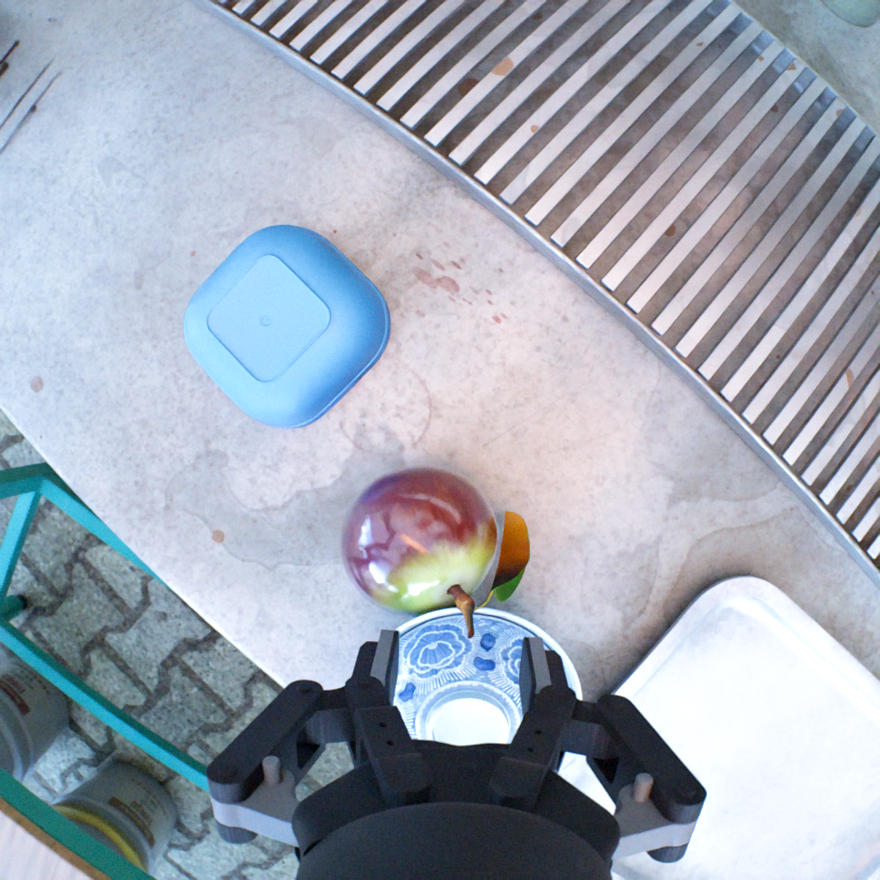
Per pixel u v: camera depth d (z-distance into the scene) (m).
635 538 0.375
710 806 0.384
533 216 0.337
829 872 0.386
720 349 0.337
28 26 0.366
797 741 0.378
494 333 0.370
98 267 0.378
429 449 0.377
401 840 0.117
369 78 0.334
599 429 0.372
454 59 0.355
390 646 0.241
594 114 0.330
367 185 0.367
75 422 0.386
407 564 0.306
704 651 0.376
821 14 0.340
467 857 0.111
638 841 0.156
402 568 0.306
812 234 0.329
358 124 0.364
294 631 0.389
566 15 0.325
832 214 0.327
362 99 0.337
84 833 0.470
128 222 0.375
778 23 0.343
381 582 0.312
